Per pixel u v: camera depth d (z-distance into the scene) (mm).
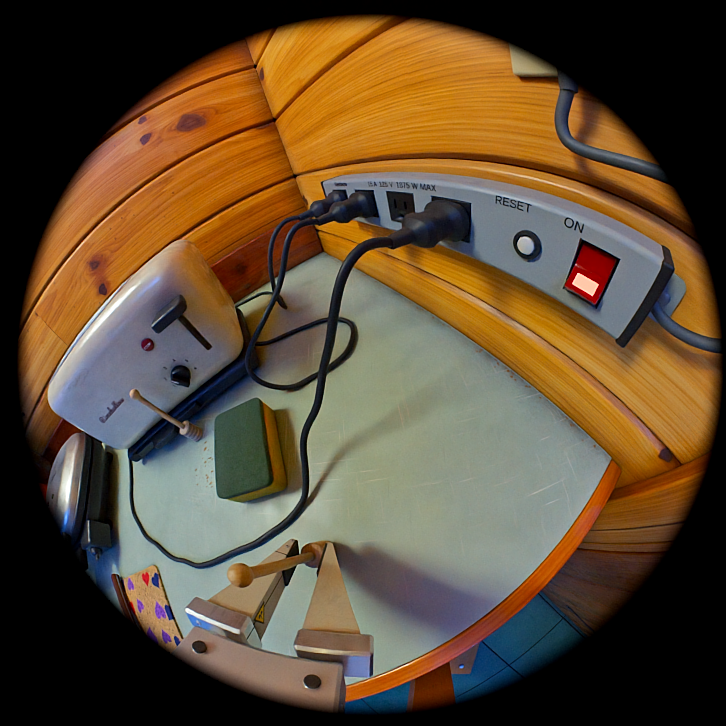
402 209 159
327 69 110
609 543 130
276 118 239
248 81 160
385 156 168
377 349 265
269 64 127
